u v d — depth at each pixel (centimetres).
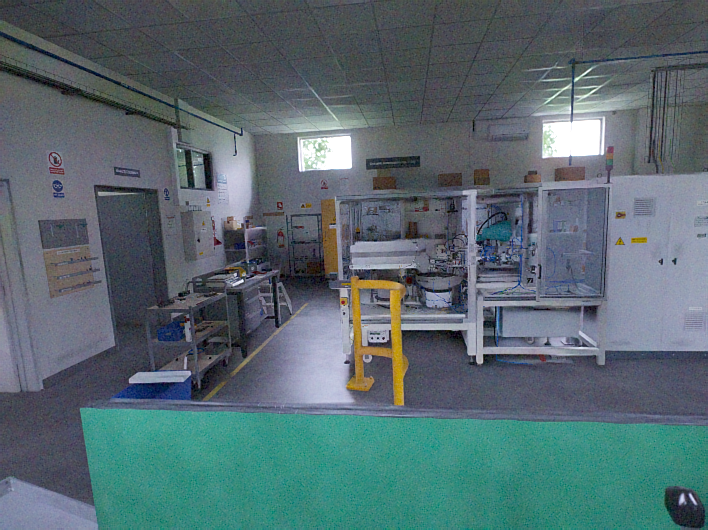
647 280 402.8
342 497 77.2
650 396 339.1
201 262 715.5
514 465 71.6
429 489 74.5
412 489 74.7
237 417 77.5
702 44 504.7
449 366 419.3
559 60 540.0
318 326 582.7
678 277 398.7
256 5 364.4
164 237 609.4
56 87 427.5
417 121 894.4
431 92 668.8
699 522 40.9
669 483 68.3
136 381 342.5
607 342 416.8
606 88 688.6
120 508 83.9
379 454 74.5
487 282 468.6
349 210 494.8
